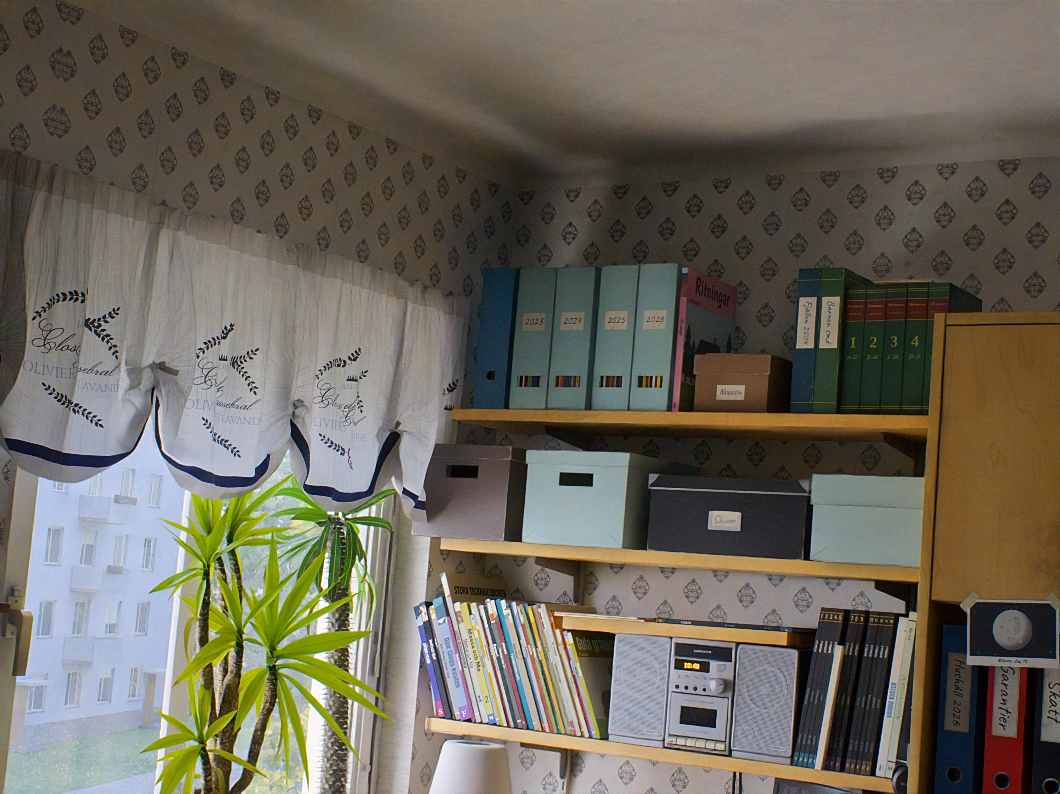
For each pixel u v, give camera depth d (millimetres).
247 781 3318
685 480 3549
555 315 3785
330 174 3644
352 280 3642
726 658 3460
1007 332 2875
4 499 2944
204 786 3199
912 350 3350
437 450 3851
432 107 3721
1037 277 3504
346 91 3636
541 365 3788
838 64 3207
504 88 3536
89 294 3048
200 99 3323
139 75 3192
